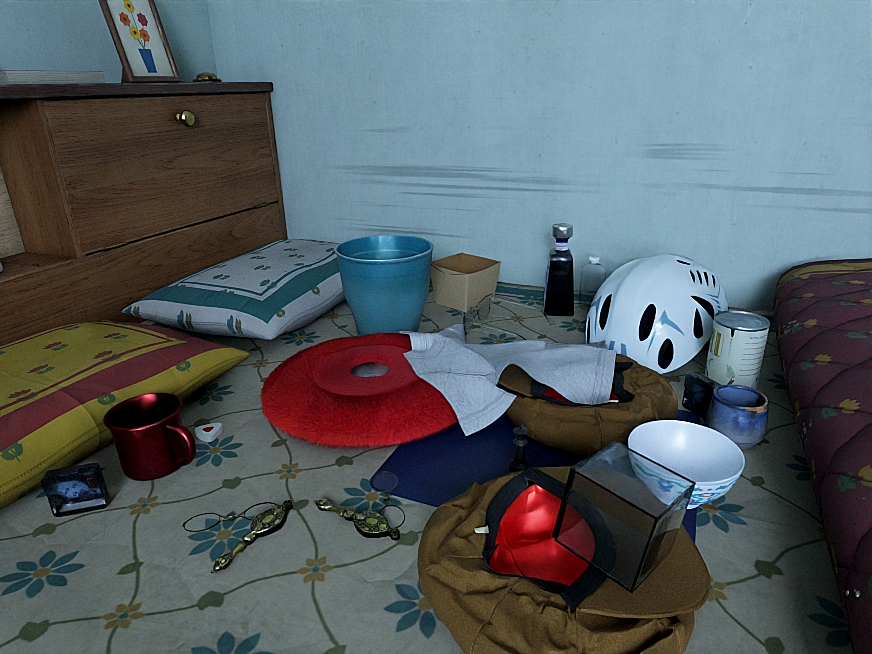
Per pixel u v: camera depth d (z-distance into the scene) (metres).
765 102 1.080
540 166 1.291
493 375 0.822
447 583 0.502
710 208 1.183
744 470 0.701
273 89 1.491
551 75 1.213
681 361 0.924
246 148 1.442
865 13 0.976
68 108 1.024
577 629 0.443
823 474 0.549
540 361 0.881
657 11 1.097
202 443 0.785
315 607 0.531
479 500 0.588
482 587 0.494
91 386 0.748
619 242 1.281
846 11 0.985
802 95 1.053
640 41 1.126
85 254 1.093
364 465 0.731
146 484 0.704
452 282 1.200
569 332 1.106
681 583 0.486
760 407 0.704
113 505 0.669
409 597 0.538
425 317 1.196
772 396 0.864
